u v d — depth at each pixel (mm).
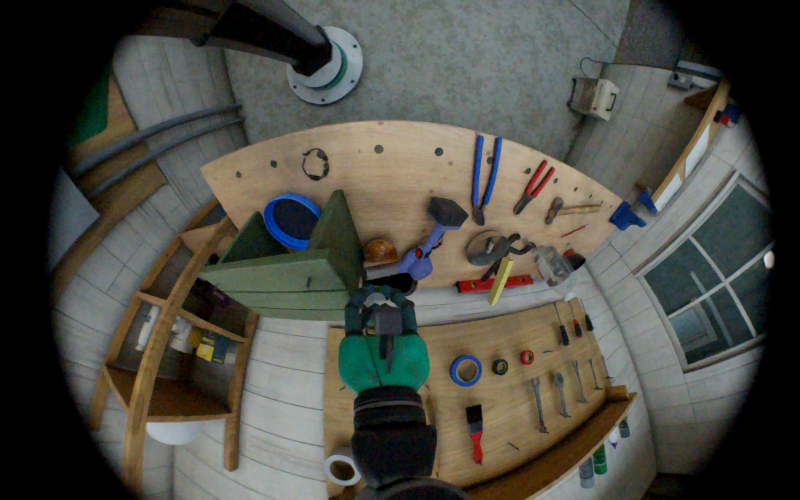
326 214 261
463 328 593
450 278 668
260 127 640
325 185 309
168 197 241
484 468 244
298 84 496
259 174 247
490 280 700
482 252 526
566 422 292
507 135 886
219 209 540
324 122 757
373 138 247
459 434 338
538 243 529
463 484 212
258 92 456
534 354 509
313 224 383
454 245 505
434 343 552
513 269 667
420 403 103
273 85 463
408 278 600
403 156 282
